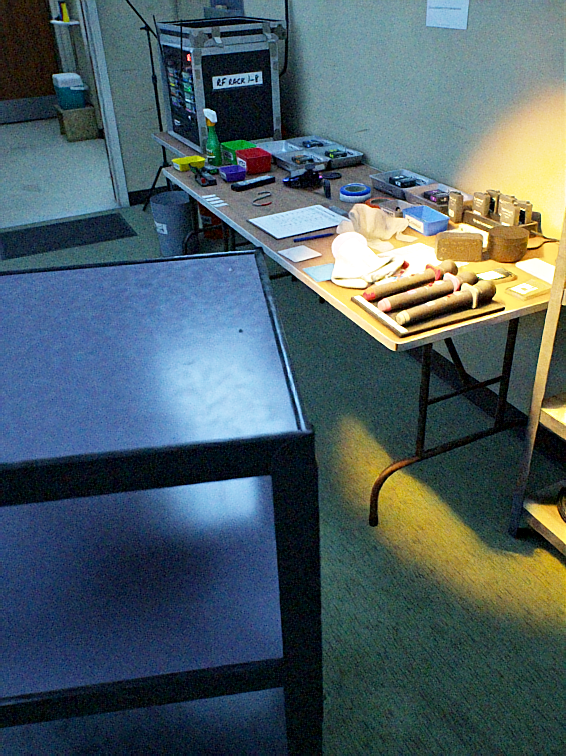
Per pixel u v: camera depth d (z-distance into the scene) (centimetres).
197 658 93.5
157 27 325.2
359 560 195.4
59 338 94.0
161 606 101.4
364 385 275.1
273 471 73.3
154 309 100.8
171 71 328.3
